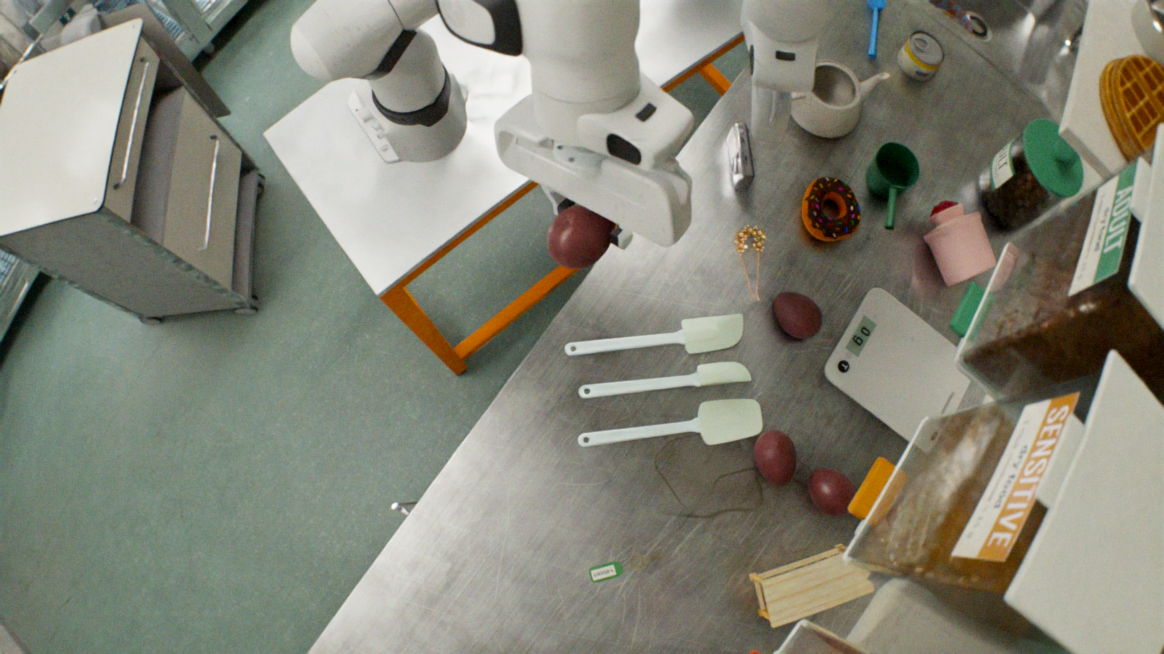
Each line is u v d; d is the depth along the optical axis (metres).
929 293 1.035
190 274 1.531
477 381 1.917
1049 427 0.415
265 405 1.896
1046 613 0.334
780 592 0.858
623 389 0.992
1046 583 0.338
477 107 1.168
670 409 0.995
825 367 0.992
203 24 1.938
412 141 1.093
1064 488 0.351
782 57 0.668
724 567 0.949
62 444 1.855
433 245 1.116
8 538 1.775
